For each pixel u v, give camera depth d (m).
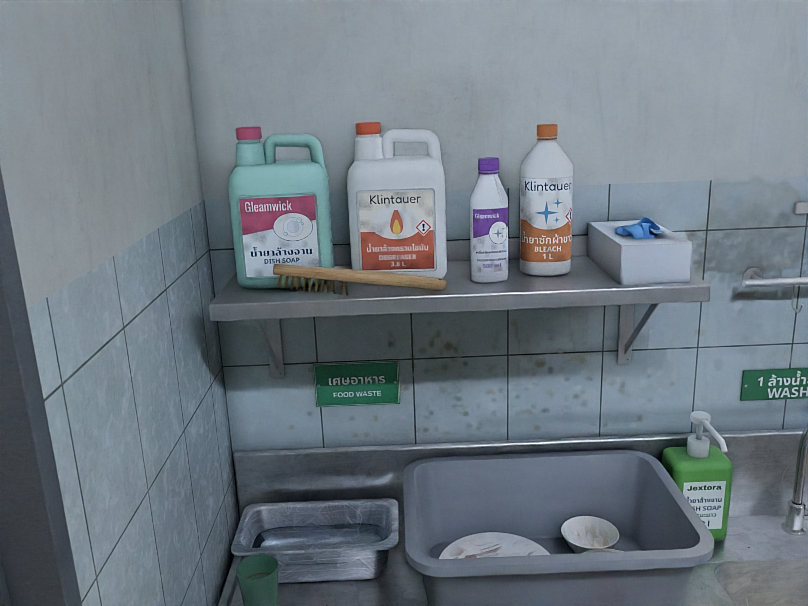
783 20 1.394
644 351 1.575
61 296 0.835
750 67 1.417
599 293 1.266
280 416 1.604
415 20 1.384
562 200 1.315
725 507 1.534
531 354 1.573
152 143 1.172
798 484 1.563
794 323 1.563
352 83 1.414
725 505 1.532
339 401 1.592
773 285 1.478
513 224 1.494
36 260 0.780
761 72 1.420
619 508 1.594
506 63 1.408
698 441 1.529
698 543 1.268
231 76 1.407
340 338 1.556
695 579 1.455
